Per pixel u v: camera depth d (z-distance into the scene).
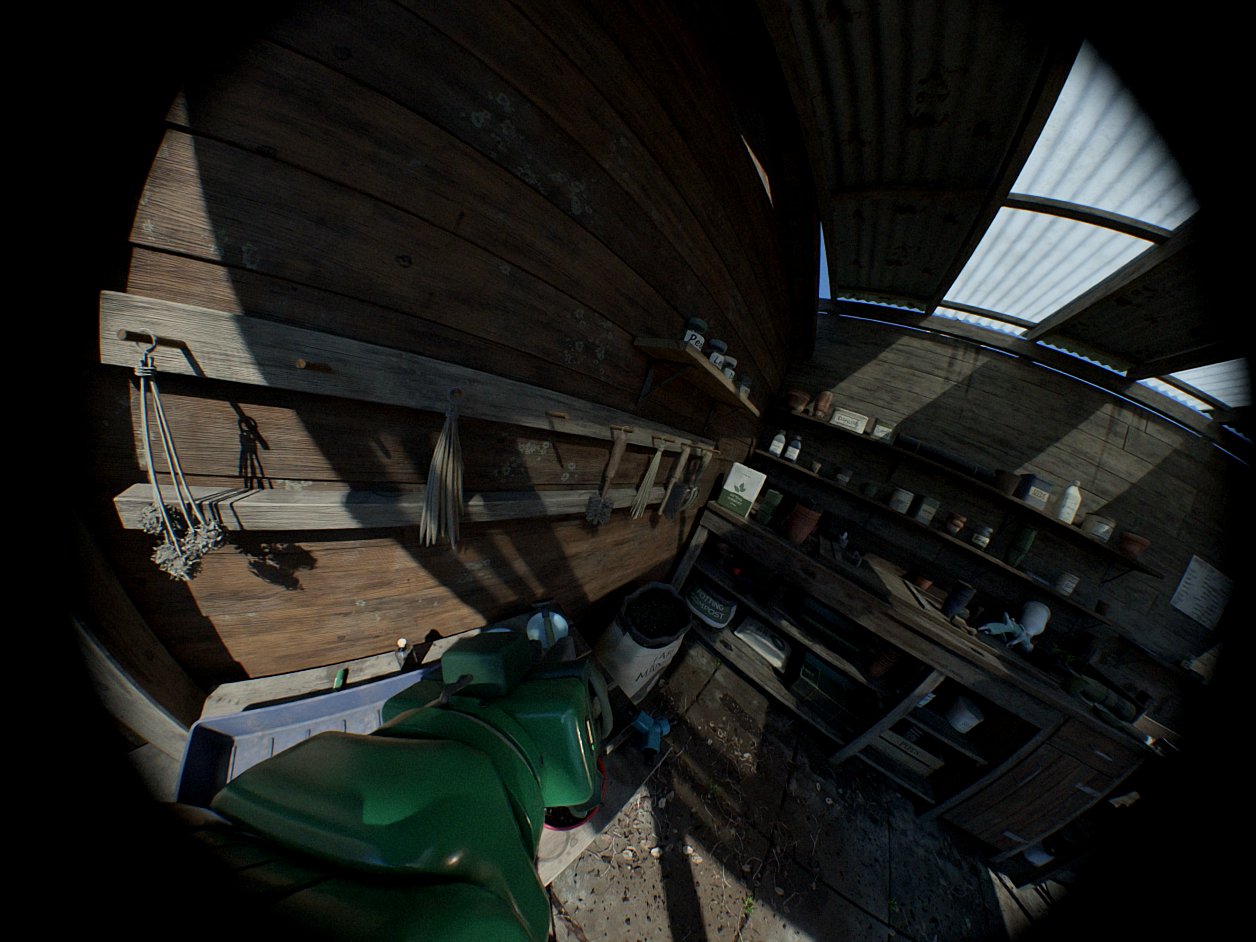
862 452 1.207
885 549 1.050
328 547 0.225
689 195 0.444
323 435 0.197
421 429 0.302
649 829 0.375
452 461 0.295
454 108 0.129
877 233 0.710
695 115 0.333
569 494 0.556
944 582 0.812
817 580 0.847
